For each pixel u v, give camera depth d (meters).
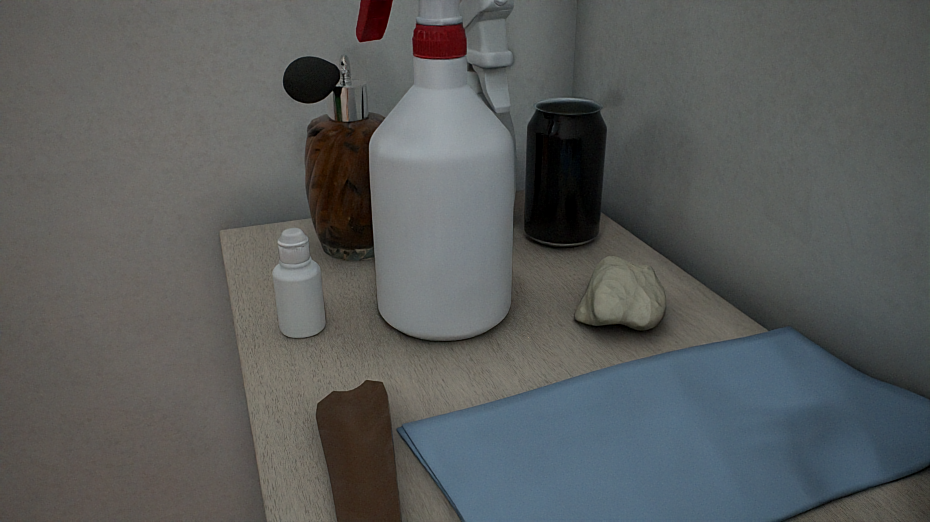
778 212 0.523
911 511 0.368
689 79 0.595
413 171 0.454
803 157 0.494
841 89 0.456
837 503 0.373
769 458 0.397
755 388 0.451
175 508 0.826
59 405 0.733
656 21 0.624
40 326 0.696
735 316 0.541
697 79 0.585
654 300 0.516
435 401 0.451
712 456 0.398
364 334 0.521
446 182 0.454
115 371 0.738
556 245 0.641
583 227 0.634
